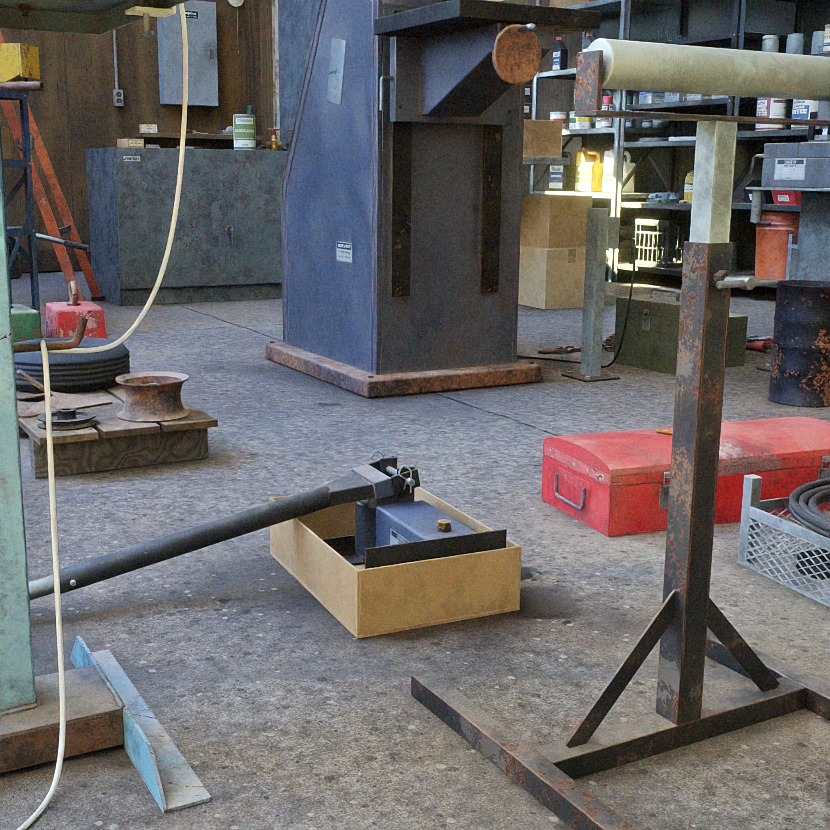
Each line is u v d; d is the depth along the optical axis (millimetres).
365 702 1443
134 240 5551
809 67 1228
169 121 7521
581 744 1282
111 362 2898
